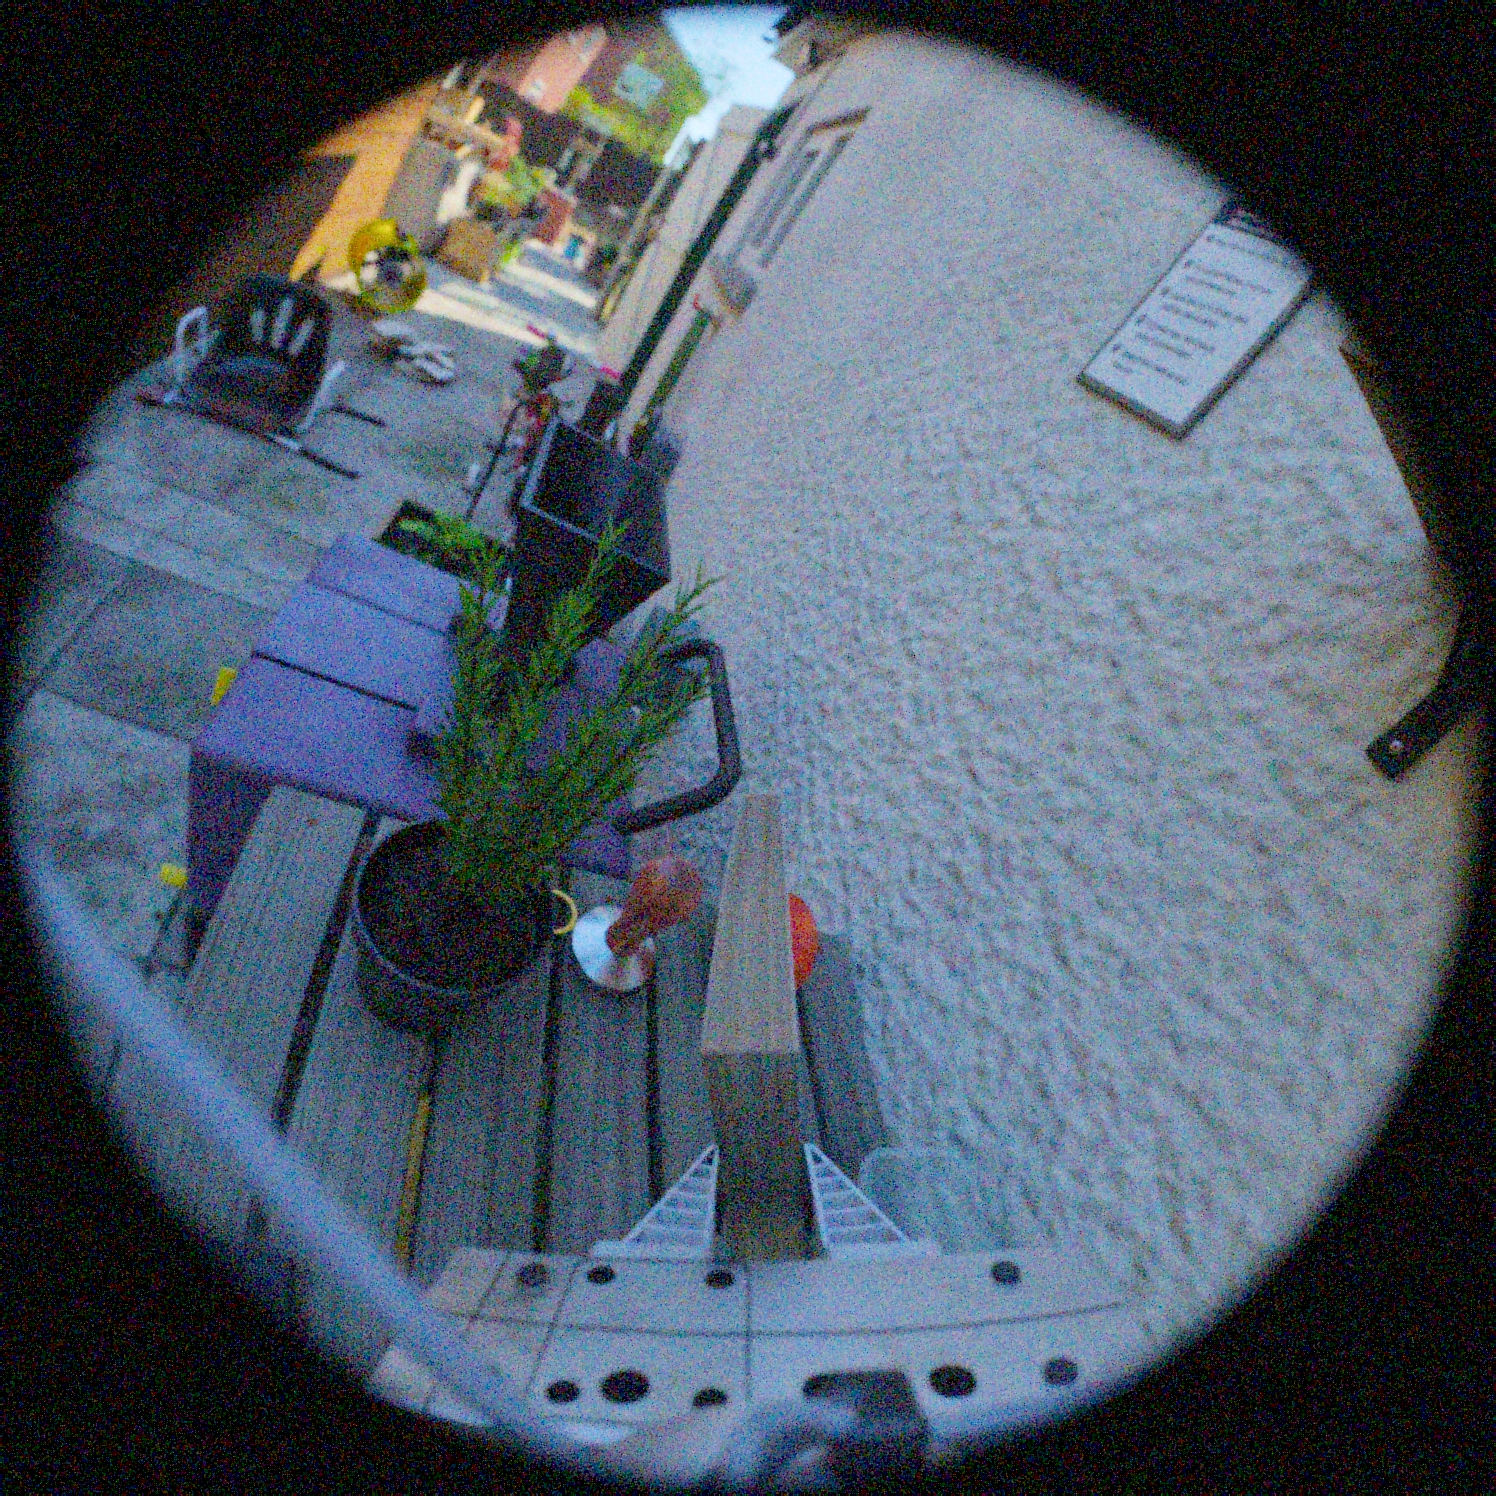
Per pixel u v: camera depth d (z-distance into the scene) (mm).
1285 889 317
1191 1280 279
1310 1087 273
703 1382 93
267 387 1983
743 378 1586
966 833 524
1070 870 434
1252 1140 286
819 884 663
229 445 1777
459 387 2987
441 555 1397
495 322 4011
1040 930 438
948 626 626
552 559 488
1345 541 336
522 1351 98
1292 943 305
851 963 586
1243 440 412
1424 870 260
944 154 1016
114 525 1347
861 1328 105
